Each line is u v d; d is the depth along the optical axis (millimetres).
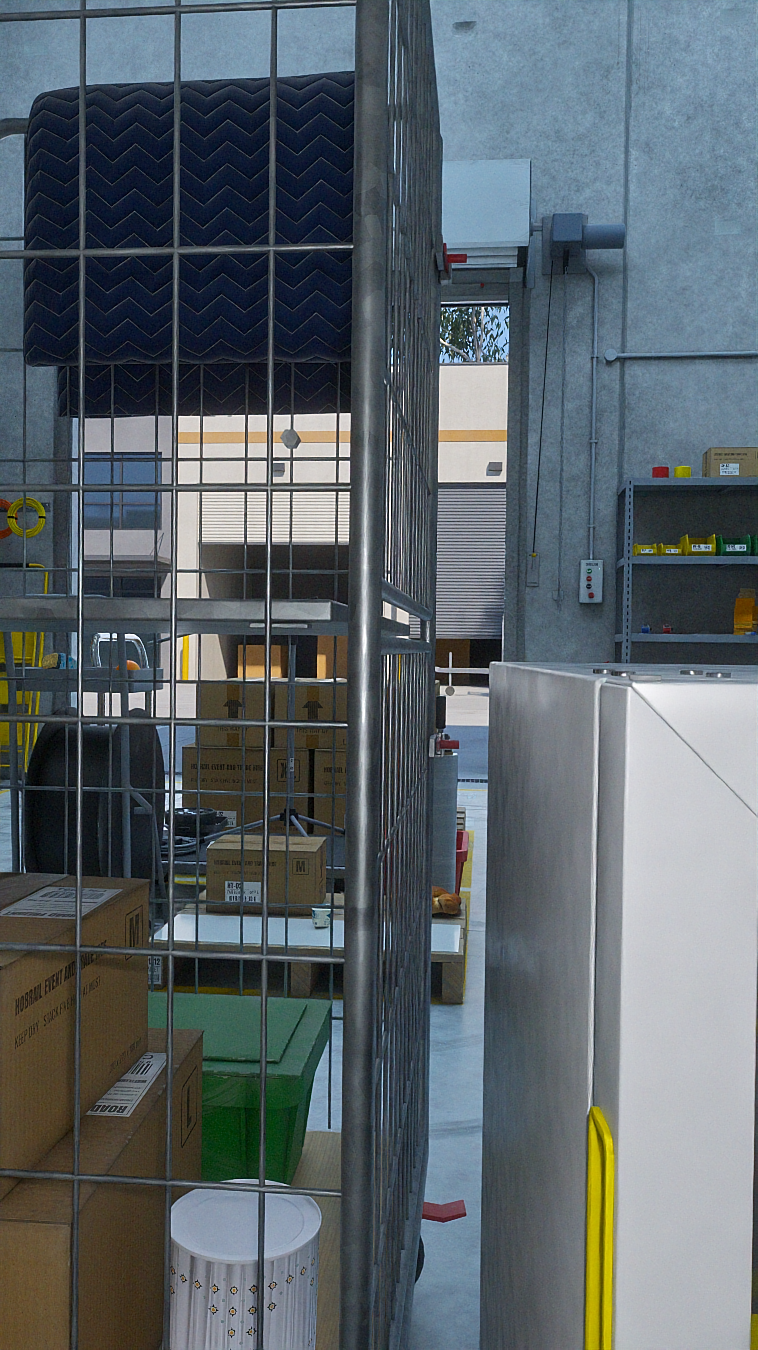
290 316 1389
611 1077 331
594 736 368
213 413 1533
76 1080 730
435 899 3005
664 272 6368
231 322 1394
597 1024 354
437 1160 1832
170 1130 725
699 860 318
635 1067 320
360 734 696
